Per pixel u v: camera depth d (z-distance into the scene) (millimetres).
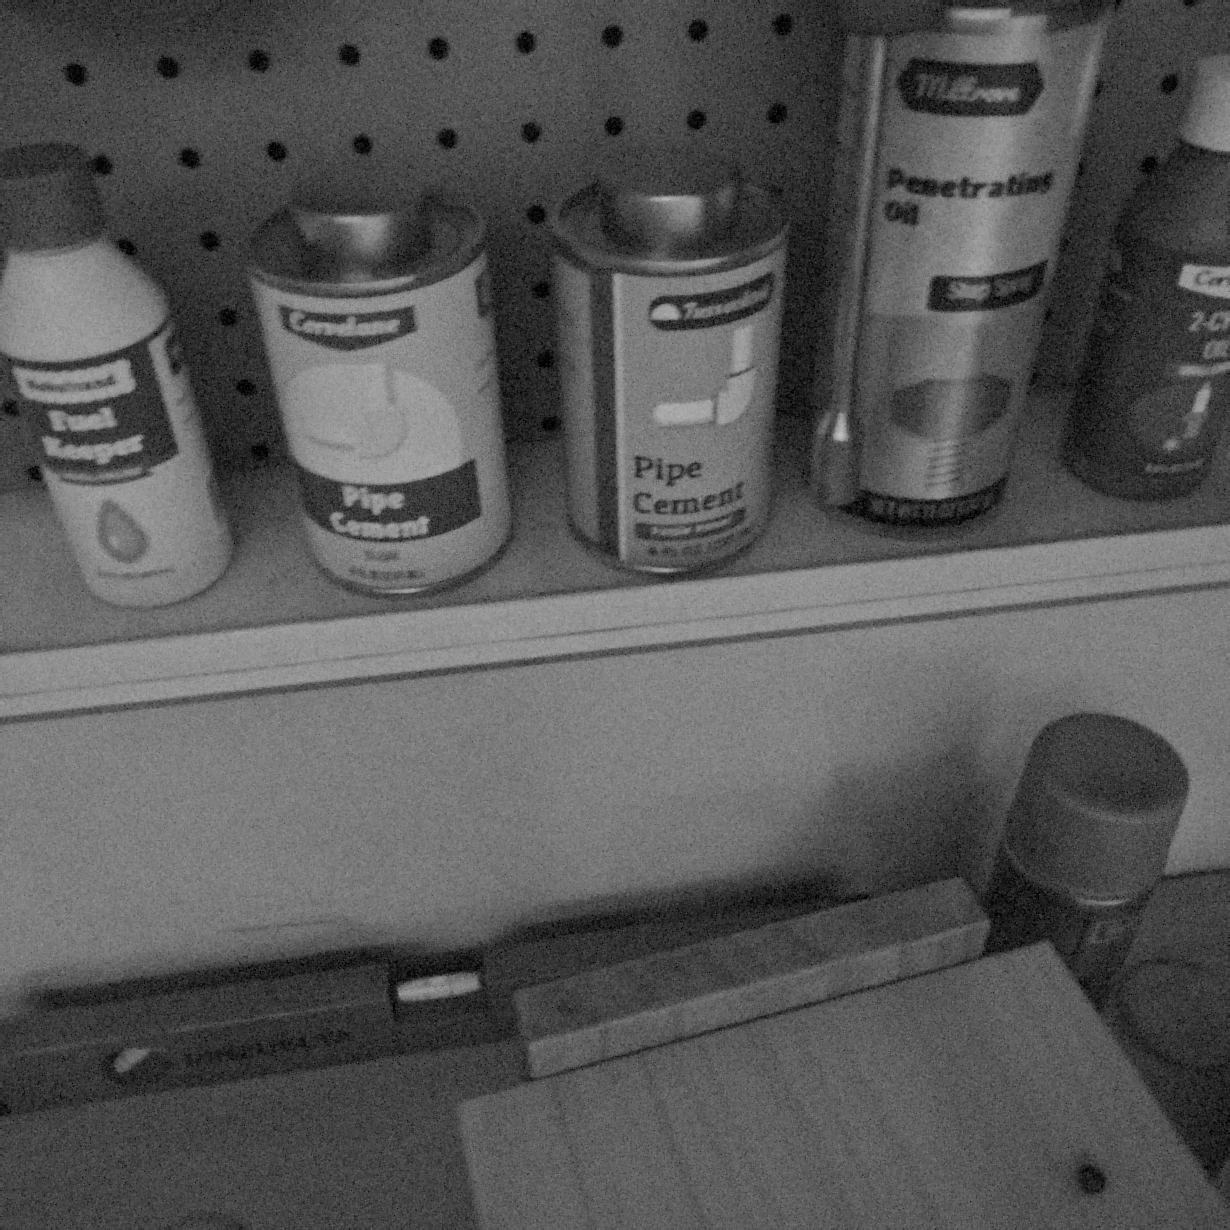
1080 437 403
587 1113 335
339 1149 593
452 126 368
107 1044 585
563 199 346
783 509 404
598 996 345
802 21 362
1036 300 347
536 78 363
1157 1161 320
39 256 312
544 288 405
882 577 361
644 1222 312
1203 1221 308
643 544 372
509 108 367
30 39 338
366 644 352
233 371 409
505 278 401
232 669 351
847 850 653
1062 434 434
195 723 535
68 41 340
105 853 579
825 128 383
